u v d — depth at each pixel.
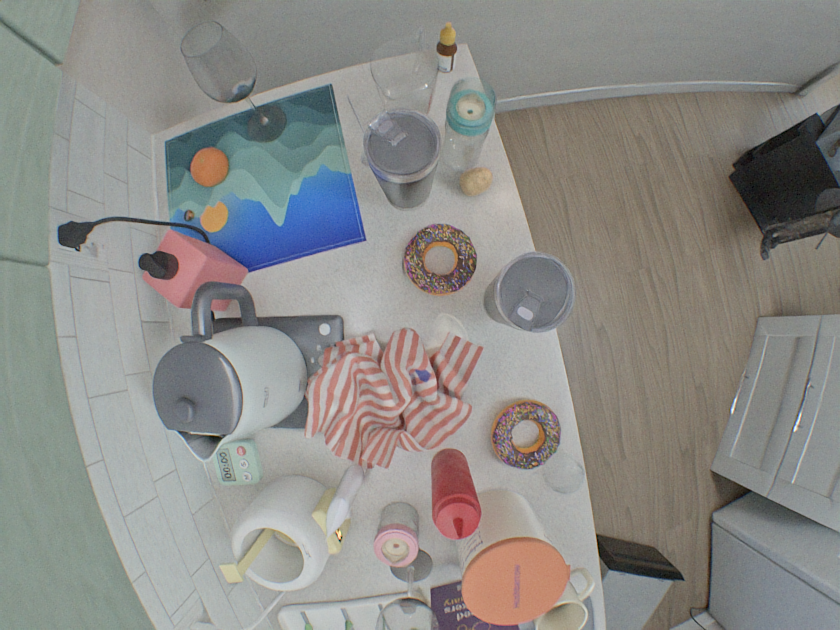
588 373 1.455
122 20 0.482
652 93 1.526
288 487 0.491
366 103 0.584
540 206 1.497
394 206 0.564
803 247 1.484
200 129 0.581
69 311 0.351
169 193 0.574
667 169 1.507
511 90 1.379
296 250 0.566
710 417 1.437
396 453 0.550
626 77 1.380
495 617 0.379
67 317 0.346
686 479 1.420
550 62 1.218
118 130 0.483
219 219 0.570
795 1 0.770
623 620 1.145
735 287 1.473
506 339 0.560
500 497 0.515
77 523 0.058
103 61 0.441
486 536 0.421
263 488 0.546
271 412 0.429
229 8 0.685
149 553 0.356
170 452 0.474
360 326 0.562
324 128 0.579
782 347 1.260
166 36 0.649
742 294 1.471
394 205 0.558
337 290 0.565
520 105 1.493
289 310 0.564
